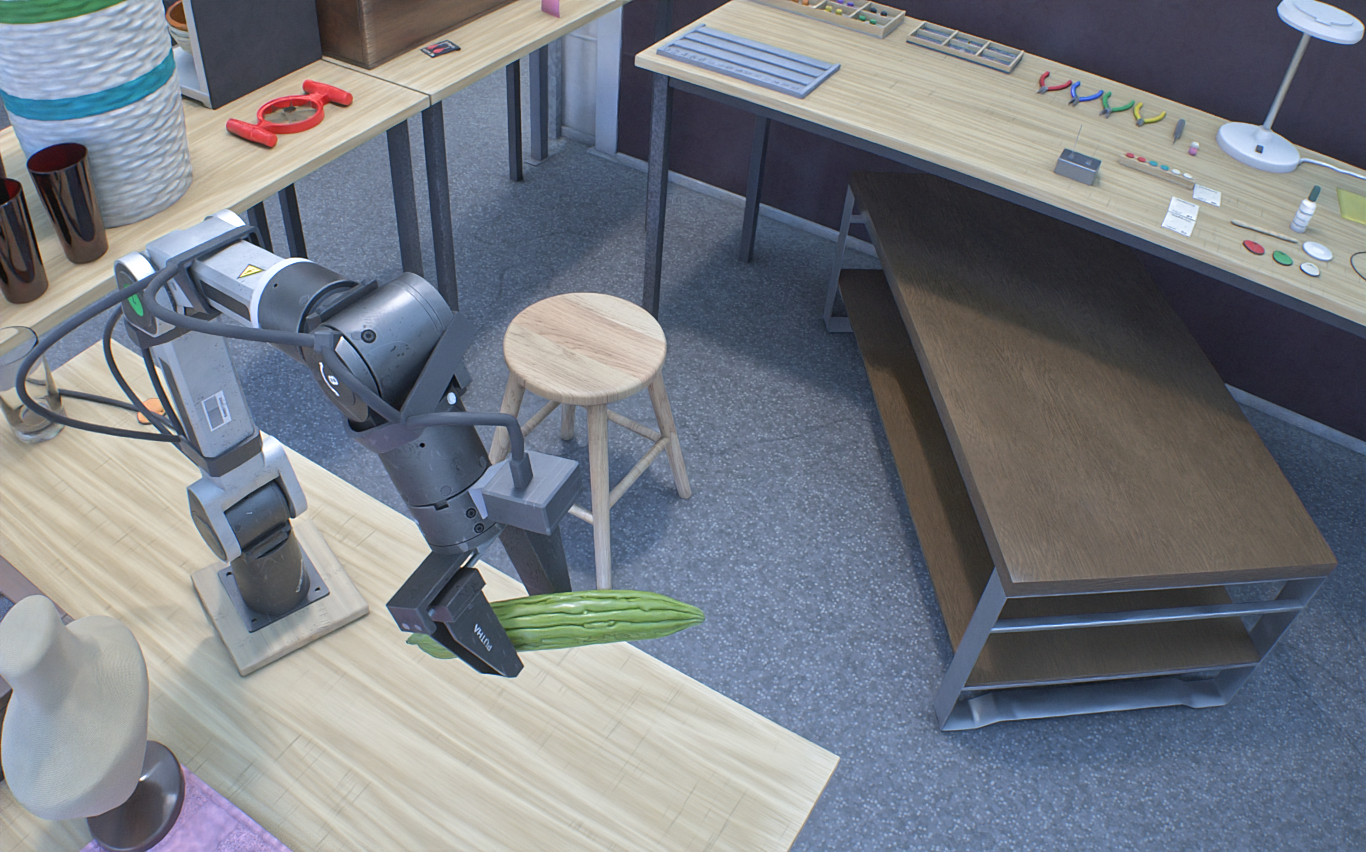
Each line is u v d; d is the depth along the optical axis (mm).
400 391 555
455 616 581
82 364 1248
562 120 3289
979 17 2351
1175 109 1992
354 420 562
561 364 1771
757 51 2003
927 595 2006
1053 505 1599
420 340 551
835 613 1961
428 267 2718
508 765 894
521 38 1998
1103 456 1691
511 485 565
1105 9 2184
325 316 545
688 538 2080
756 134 2565
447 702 937
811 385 2458
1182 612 1600
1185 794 1692
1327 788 1701
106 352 845
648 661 987
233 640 951
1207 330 2480
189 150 1608
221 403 821
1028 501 1603
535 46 2003
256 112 1715
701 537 2084
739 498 2171
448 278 2121
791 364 2511
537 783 883
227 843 809
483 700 941
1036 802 1676
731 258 2837
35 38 1208
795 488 2202
